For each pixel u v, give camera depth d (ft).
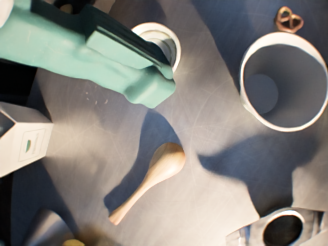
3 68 1.717
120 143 0.946
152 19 0.876
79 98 1.016
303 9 0.655
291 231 0.672
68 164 1.060
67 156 1.060
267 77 0.717
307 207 0.682
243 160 0.777
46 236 0.984
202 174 0.831
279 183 0.728
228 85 0.787
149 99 0.221
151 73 0.198
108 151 0.969
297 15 0.650
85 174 1.023
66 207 1.090
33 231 0.976
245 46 0.756
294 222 0.679
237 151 0.784
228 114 0.791
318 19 0.634
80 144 1.024
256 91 0.734
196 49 0.821
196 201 0.842
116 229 0.980
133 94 0.210
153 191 0.903
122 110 0.936
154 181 0.853
